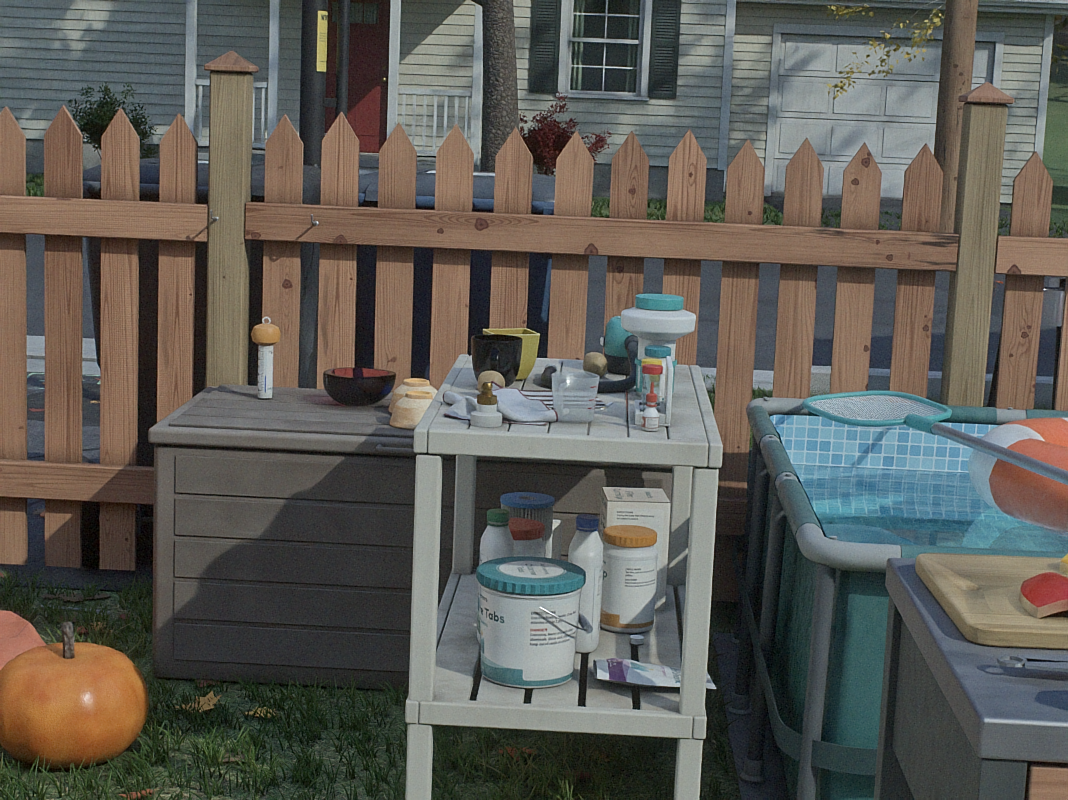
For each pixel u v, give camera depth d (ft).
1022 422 13.157
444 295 14.831
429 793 10.077
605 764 11.769
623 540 11.274
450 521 12.933
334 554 13.010
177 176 14.773
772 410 14.285
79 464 15.125
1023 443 12.442
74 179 14.818
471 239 14.626
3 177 14.844
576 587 10.229
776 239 14.518
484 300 15.530
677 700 10.161
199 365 15.829
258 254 15.562
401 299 14.852
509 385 11.117
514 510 11.823
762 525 12.741
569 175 14.631
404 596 13.037
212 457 12.938
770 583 11.489
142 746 11.477
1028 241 14.432
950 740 4.711
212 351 14.864
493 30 59.689
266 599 13.086
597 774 11.540
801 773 9.955
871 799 9.994
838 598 9.911
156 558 13.096
